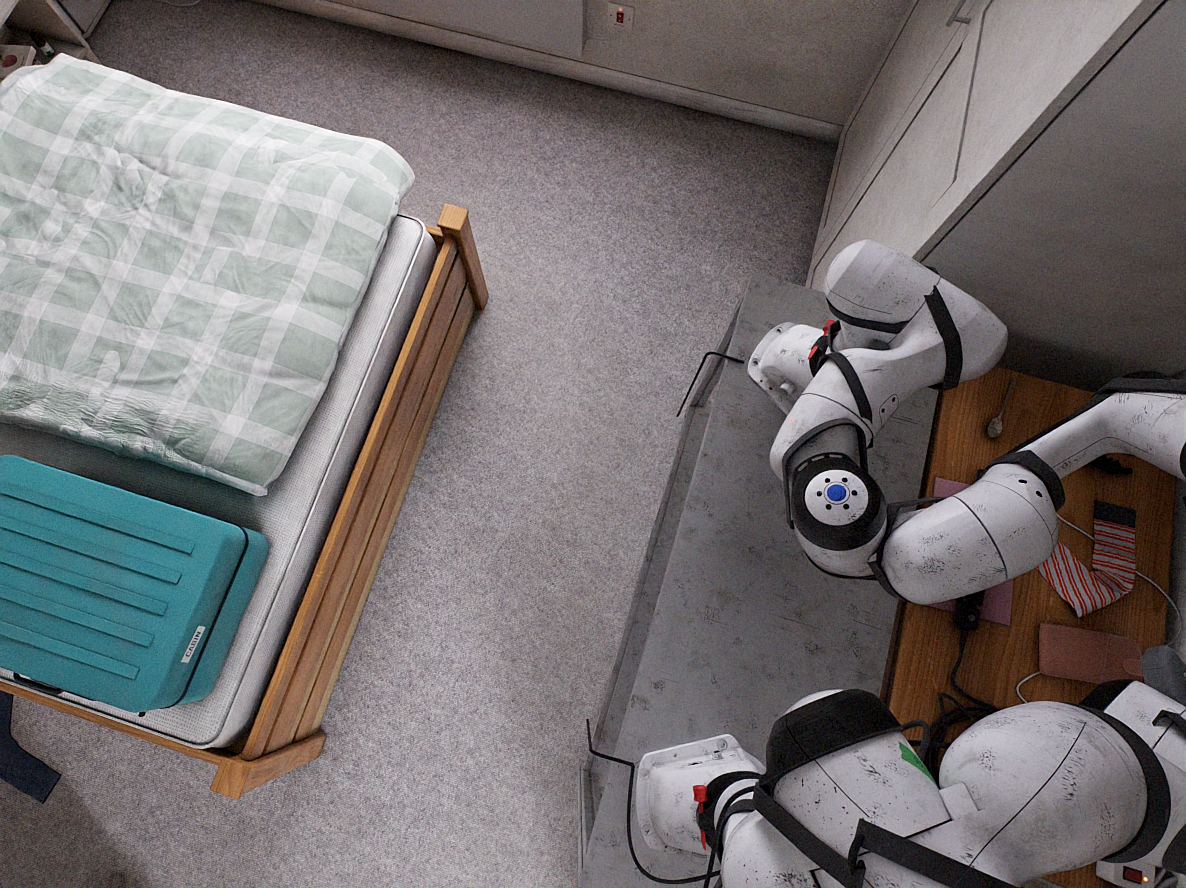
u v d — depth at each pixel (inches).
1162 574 47.20
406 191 71.93
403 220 69.94
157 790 74.03
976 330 35.22
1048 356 55.23
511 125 96.40
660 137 95.76
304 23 101.32
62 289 62.35
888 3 75.19
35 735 75.55
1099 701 27.41
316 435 63.67
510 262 90.70
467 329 88.18
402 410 71.49
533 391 85.91
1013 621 46.43
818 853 19.17
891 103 69.25
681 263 90.55
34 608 51.06
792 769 20.40
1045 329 52.00
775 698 44.78
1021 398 50.63
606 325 88.24
